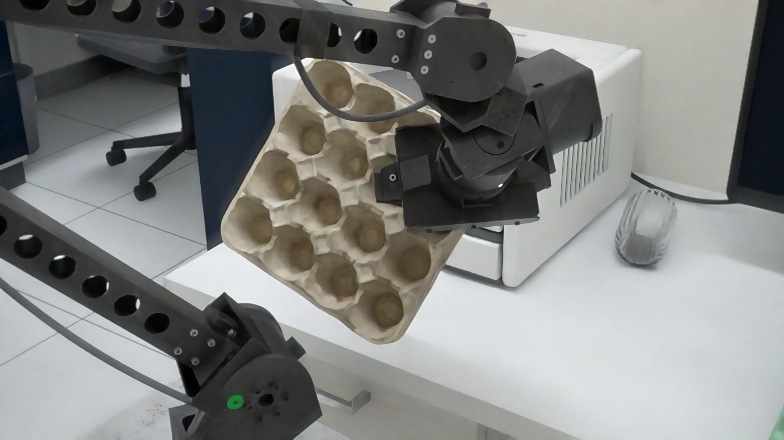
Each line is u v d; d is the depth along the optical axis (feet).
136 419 3.299
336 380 4.008
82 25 2.098
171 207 10.409
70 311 8.696
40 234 2.244
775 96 3.850
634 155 5.037
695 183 4.910
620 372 3.601
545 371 3.613
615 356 3.687
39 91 13.160
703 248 4.376
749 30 4.494
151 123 12.427
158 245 9.703
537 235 4.090
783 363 3.634
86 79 13.728
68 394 7.672
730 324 3.858
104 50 10.245
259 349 2.509
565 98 2.573
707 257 4.308
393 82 4.450
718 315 3.914
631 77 4.501
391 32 2.370
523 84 2.576
